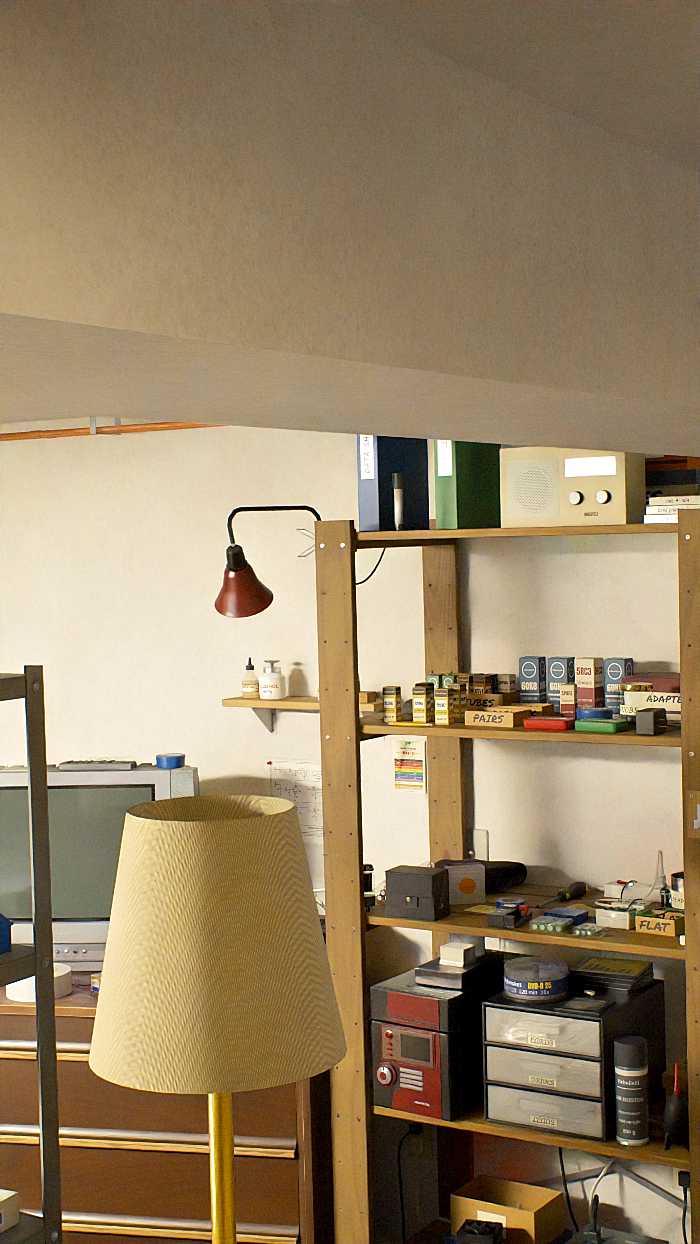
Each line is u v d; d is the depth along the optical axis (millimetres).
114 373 1152
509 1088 3685
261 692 4260
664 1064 3725
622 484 3362
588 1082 3517
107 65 903
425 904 3631
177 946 1458
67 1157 3866
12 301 843
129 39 918
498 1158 4118
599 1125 3539
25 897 4115
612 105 1370
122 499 4588
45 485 4724
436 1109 3607
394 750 4191
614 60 1240
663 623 3818
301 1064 1472
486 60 1229
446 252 1218
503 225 1293
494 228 1281
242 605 3641
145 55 930
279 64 1039
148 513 4546
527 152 1327
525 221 1325
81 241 886
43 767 2378
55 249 869
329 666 3680
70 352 1018
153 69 936
